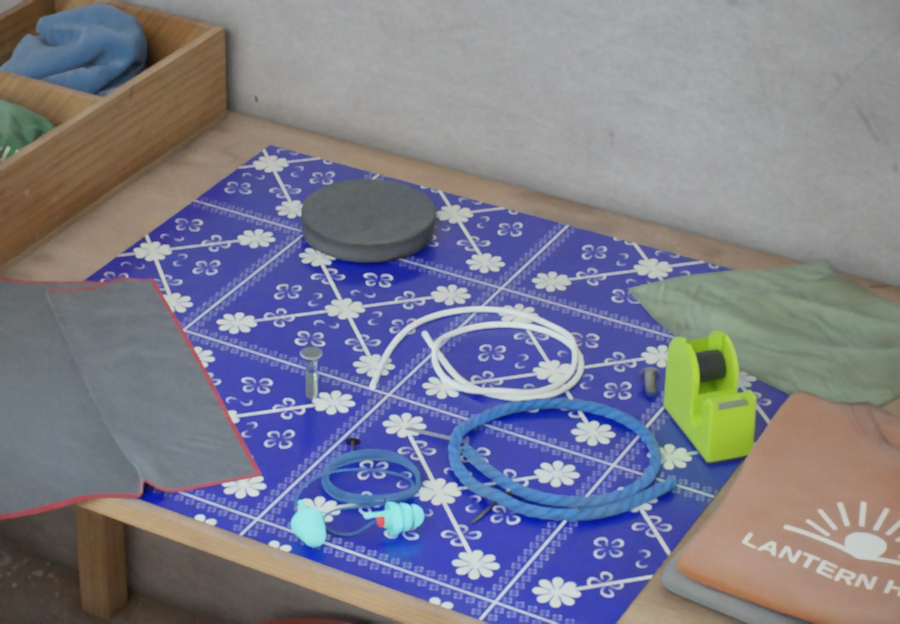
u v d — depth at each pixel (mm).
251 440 2272
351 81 2802
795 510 2119
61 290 2505
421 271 2558
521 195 2715
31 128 2637
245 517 2163
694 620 2039
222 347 2419
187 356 2400
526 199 2707
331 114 2838
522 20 2645
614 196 2682
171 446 2259
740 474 2163
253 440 2272
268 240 2615
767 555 2065
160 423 2292
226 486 2205
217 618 3319
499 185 2736
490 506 2174
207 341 2429
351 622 3190
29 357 2397
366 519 2161
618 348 2424
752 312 2464
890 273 2546
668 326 2460
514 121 2708
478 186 2734
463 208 2684
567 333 2428
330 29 2784
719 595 2043
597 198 2695
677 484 2214
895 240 2526
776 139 2545
